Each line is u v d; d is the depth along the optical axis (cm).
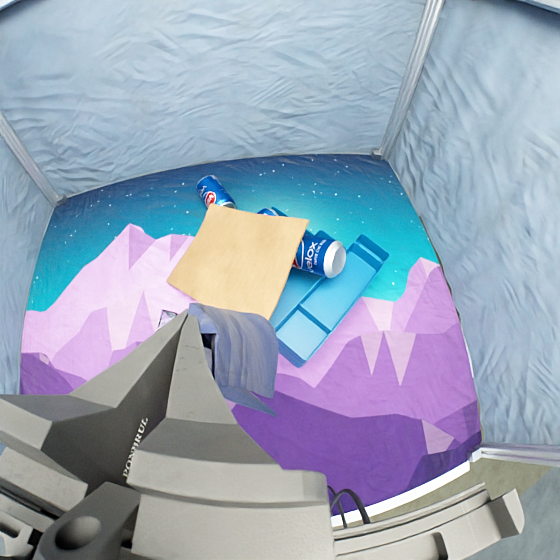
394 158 76.0
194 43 41.1
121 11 27.8
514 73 23.4
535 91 20.9
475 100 35.6
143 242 62.9
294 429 45.7
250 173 74.2
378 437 44.6
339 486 39.9
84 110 46.5
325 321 47.3
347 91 58.8
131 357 6.8
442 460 40.8
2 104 31.8
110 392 5.3
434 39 38.0
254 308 46.6
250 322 20.0
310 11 36.9
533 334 32.1
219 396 5.8
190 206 68.2
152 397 6.7
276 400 48.3
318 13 37.4
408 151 68.1
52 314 52.7
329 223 66.9
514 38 19.5
